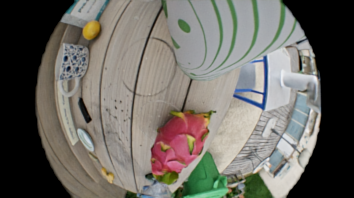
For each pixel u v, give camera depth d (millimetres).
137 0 93
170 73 144
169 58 137
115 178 264
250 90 816
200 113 164
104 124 170
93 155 211
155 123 167
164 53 134
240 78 684
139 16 110
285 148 966
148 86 149
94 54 124
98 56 127
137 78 152
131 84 147
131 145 193
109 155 208
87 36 79
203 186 593
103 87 146
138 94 152
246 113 1057
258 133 1180
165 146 93
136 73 143
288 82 213
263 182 1181
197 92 153
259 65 868
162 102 157
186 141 97
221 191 504
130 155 196
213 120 168
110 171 242
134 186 273
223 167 1394
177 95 154
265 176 1355
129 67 138
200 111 163
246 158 1375
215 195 502
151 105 158
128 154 195
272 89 289
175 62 139
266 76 292
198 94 154
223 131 1119
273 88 288
